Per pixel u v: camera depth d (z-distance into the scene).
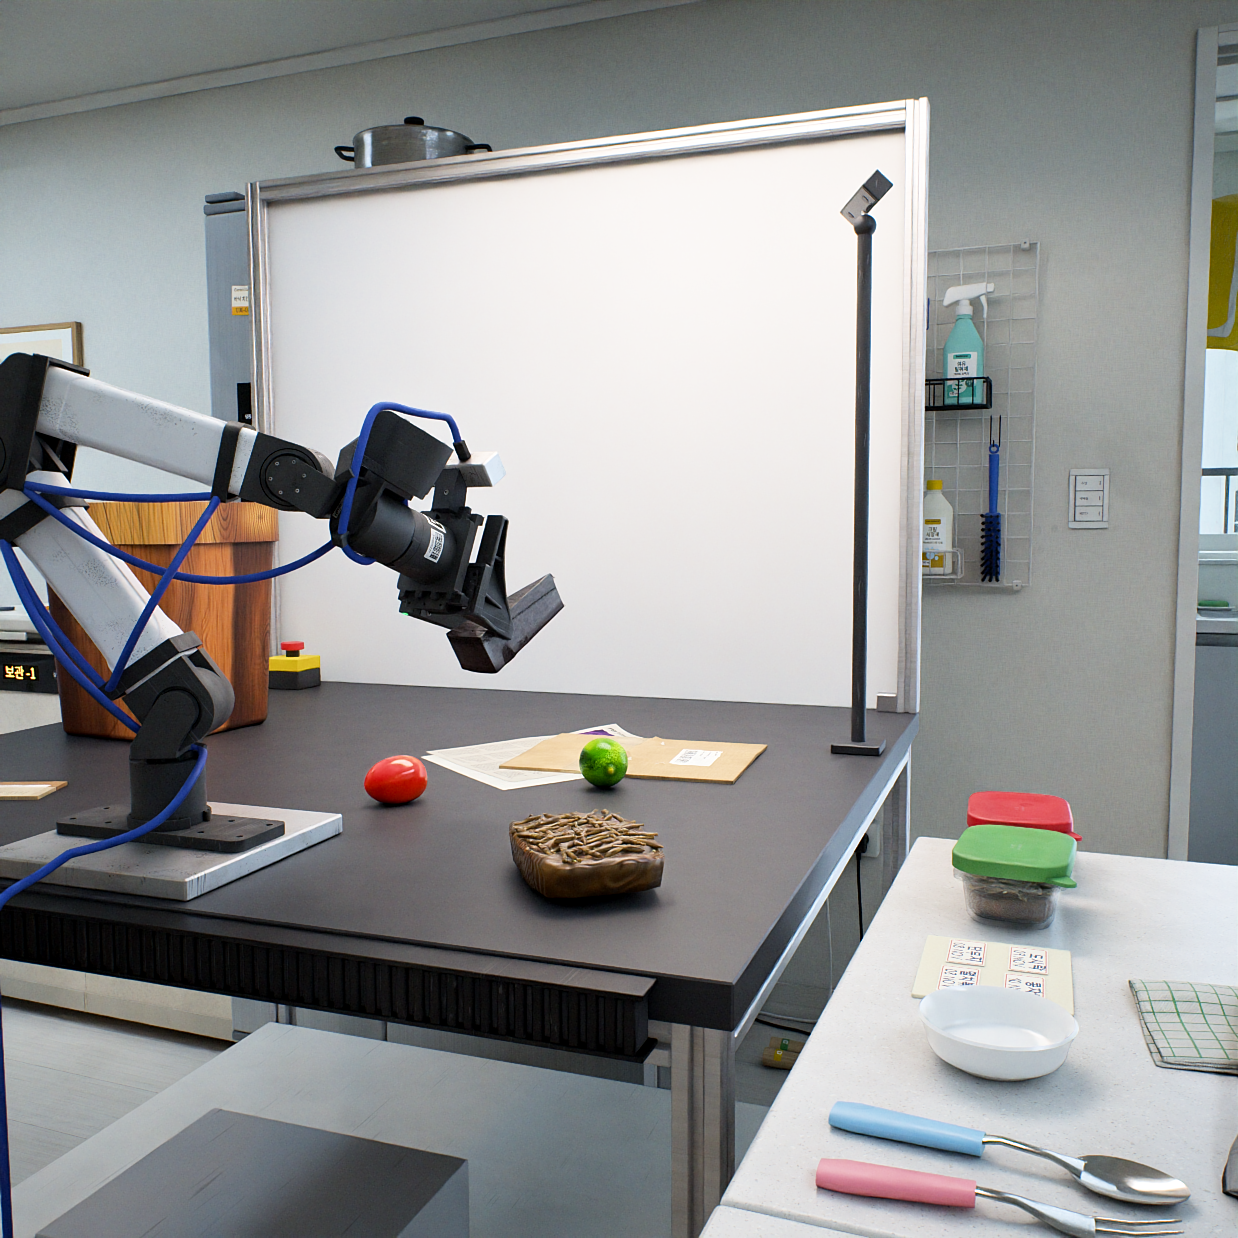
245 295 2.259
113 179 3.302
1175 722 2.380
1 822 1.148
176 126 3.206
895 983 0.764
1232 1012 0.701
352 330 2.068
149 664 0.987
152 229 3.266
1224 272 3.301
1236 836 3.589
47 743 1.557
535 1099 1.897
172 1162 1.471
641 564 1.918
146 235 3.275
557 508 1.961
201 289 3.220
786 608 1.840
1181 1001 0.714
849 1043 0.677
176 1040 2.643
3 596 3.593
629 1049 0.736
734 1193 0.527
